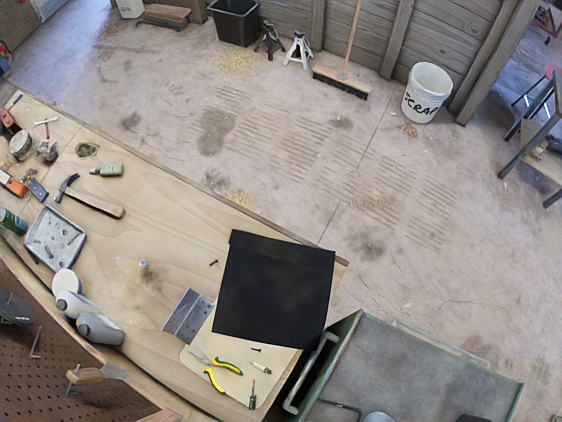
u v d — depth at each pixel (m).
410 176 2.171
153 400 0.661
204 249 1.057
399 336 0.916
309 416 0.833
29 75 2.691
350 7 2.111
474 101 2.078
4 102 1.355
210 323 0.965
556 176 1.831
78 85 2.557
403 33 2.037
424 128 2.327
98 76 2.583
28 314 0.496
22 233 1.059
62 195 1.120
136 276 1.021
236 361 0.923
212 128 2.318
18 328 0.498
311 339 0.955
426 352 0.894
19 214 1.103
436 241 1.999
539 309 1.795
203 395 0.884
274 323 0.965
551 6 3.470
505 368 1.664
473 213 2.070
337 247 1.993
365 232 2.027
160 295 0.999
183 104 2.409
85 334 0.744
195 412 0.840
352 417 0.828
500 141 2.305
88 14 3.043
